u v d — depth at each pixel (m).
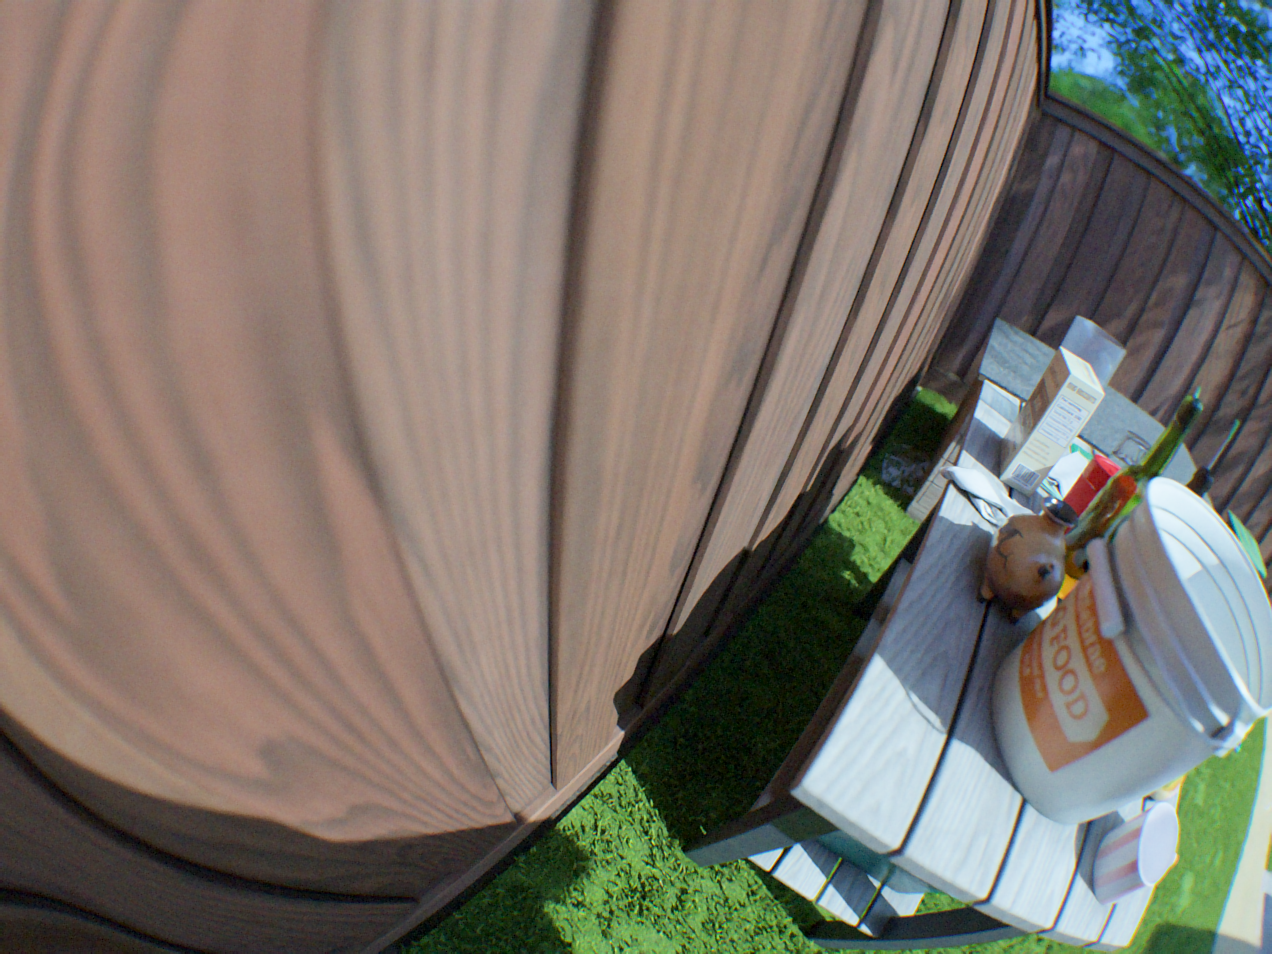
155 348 0.071
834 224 0.328
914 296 0.880
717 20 0.136
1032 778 0.279
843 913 0.535
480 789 0.414
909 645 0.402
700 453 0.360
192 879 0.124
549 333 0.197
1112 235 1.578
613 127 0.139
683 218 0.193
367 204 0.110
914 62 0.281
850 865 0.600
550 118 0.136
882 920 0.521
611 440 0.250
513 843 0.724
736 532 0.621
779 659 1.175
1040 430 0.572
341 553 0.147
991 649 0.407
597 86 0.132
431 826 0.367
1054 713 0.272
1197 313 1.375
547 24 0.112
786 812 0.464
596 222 0.161
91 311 0.053
